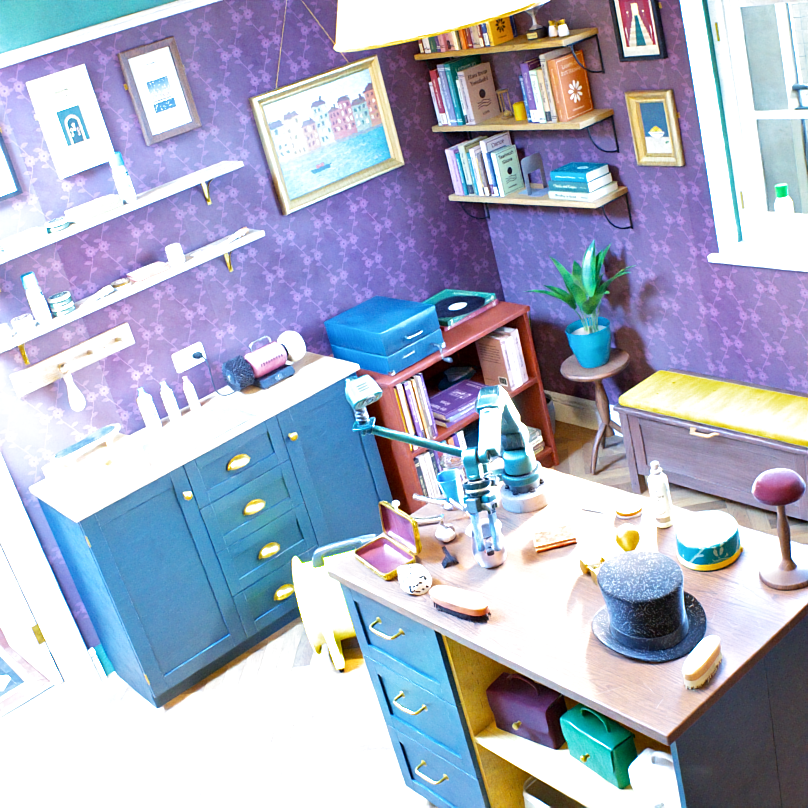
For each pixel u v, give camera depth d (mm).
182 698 4273
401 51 4929
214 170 4325
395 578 2984
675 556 2754
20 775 4066
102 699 4394
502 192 4950
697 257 4502
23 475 4177
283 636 4495
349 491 4599
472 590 2843
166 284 4416
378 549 3137
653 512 2884
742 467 4288
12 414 4112
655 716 2261
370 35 2155
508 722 2915
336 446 4519
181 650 4222
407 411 4615
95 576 4038
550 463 5215
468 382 5044
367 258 5005
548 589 2764
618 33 4274
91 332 4253
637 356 5026
